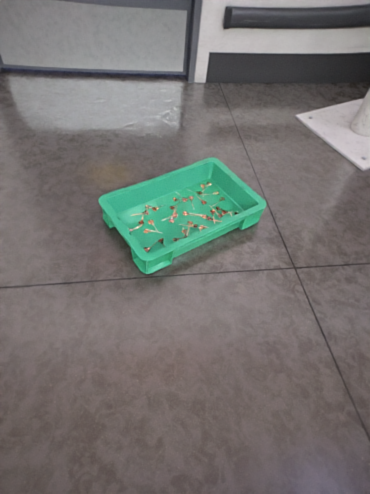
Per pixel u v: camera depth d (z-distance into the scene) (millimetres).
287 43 1841
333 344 990
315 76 1993
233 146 1569
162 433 812
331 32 1837
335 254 1205
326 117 1764
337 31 1839
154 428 817
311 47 1875
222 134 1623
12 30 1693
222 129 1649
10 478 745
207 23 1718
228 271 1121
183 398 863
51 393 848
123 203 1229
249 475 776
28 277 1047
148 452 786
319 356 963
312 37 1839
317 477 787
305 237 1245
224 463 786
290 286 1104
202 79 1915
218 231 1183
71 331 950
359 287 1124
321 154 1579
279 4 1708
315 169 1505
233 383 896
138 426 817
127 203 1240
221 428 829
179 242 1075
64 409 828
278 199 1365
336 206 1364
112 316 987
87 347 925
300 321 1027
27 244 1125
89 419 818
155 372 897
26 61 1790
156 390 870
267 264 1153
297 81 1999
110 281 1060
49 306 992
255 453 803
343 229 1286
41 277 1050
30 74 1814
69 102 1683
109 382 873
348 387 917
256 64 1894
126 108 1695
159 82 1885
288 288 1098
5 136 1472
